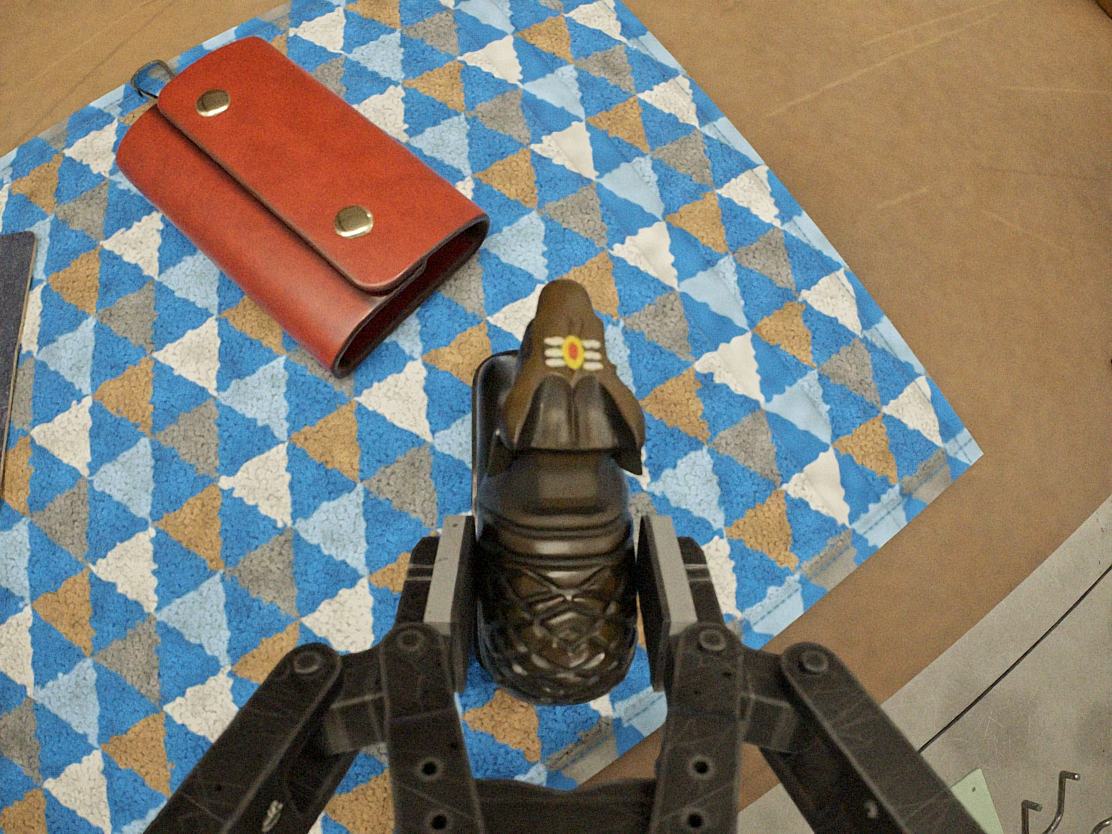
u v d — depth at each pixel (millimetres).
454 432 204
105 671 176
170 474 192
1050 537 222
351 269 184
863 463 216
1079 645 1108
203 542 189
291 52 232
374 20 239
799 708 114
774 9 268
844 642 205
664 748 99
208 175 192
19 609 177
